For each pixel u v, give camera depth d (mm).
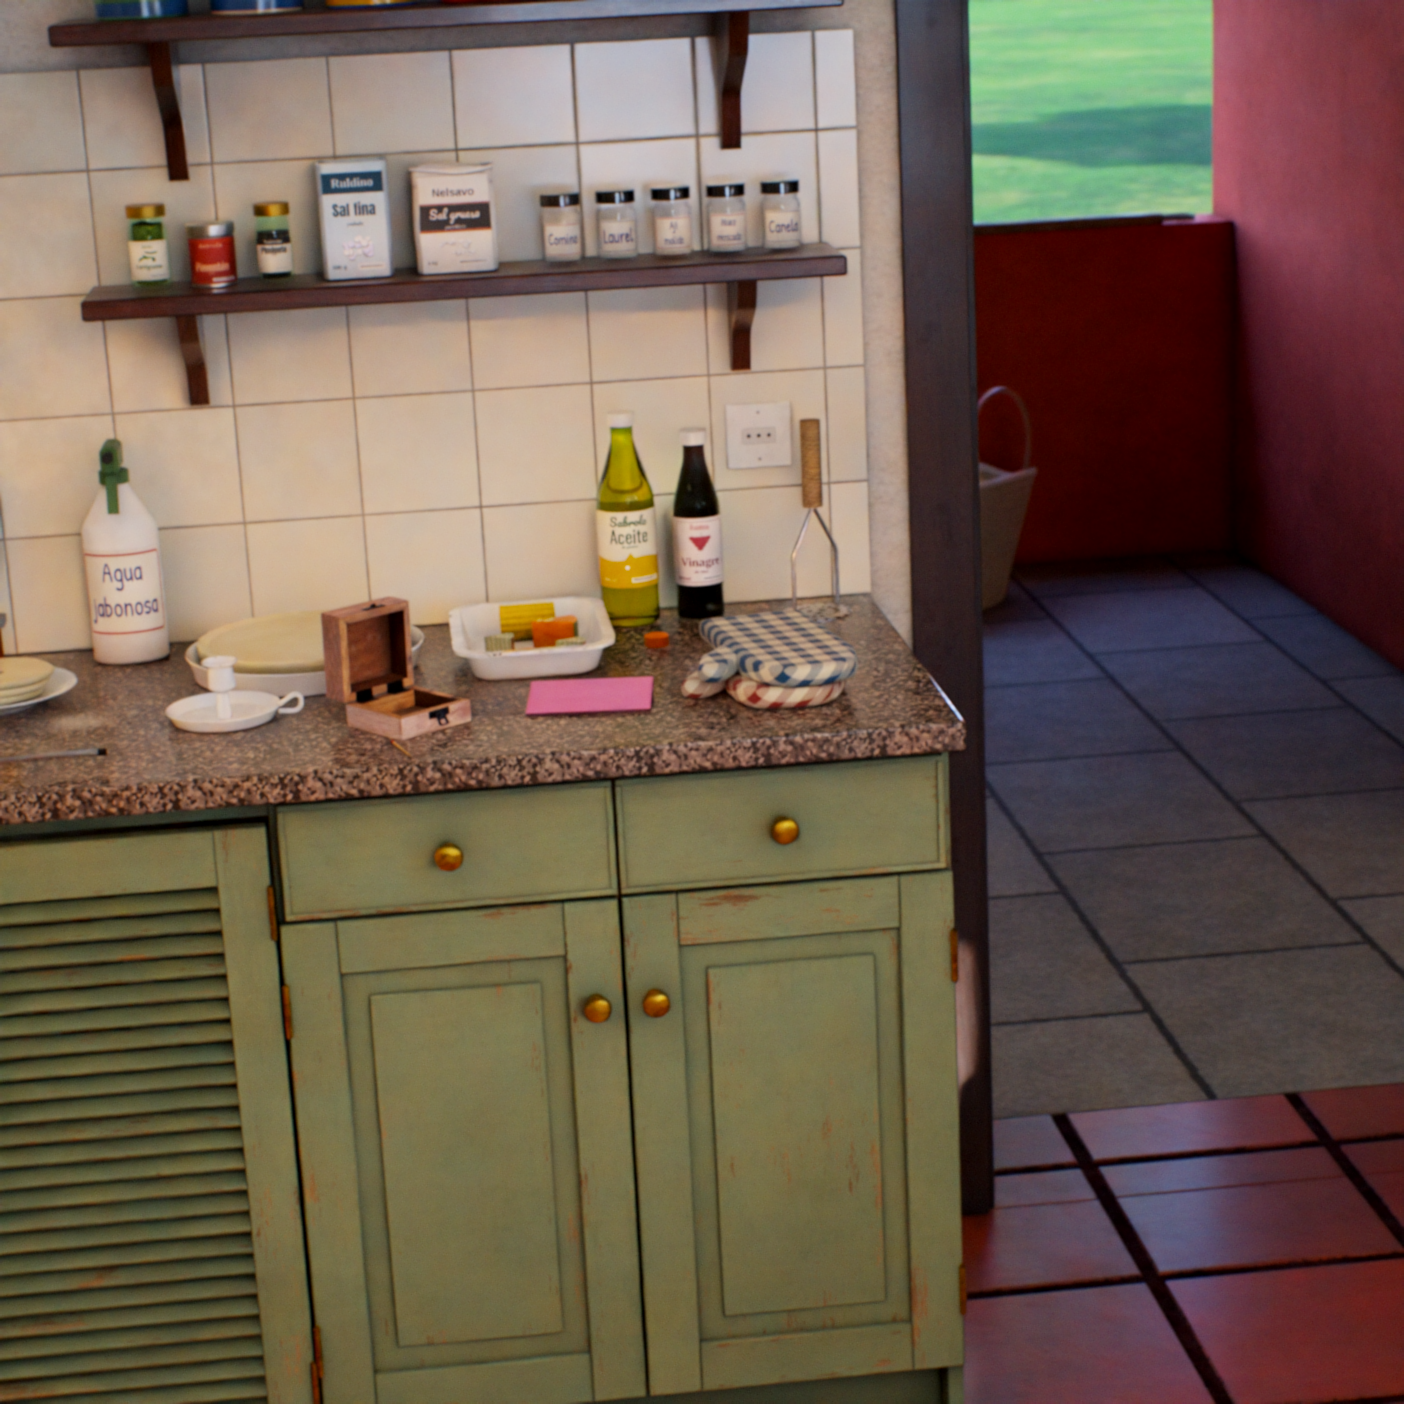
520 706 3294
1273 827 5566
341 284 3433
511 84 3529
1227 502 7860
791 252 3531
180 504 3618
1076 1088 4402
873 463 3716
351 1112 3232
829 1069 3284
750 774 3178
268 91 3499
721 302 3628
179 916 3162
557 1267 3311
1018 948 4996
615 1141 3275
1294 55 7045
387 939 3181
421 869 3168
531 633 3566
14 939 3137
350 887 3164
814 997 3259
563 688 3318
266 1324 3285
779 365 3657
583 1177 3282
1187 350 7736
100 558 3529
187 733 3250
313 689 3374
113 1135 3204
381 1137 3246
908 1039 3282
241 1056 3197
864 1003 3268
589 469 3665
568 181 3567
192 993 3174
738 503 3698
